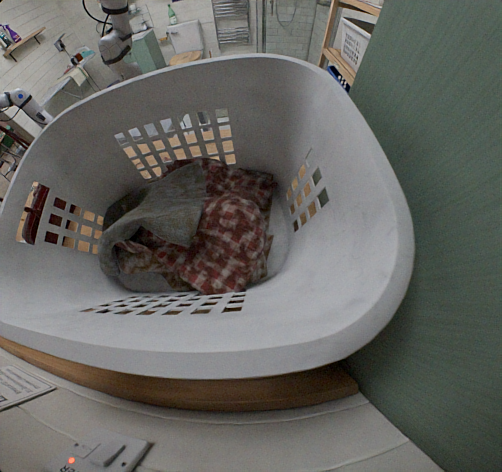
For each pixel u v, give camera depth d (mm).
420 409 95
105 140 250
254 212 279
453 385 72
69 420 114
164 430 151
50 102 1043
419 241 127
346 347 86
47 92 900
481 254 69
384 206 119
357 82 168
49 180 200
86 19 897
